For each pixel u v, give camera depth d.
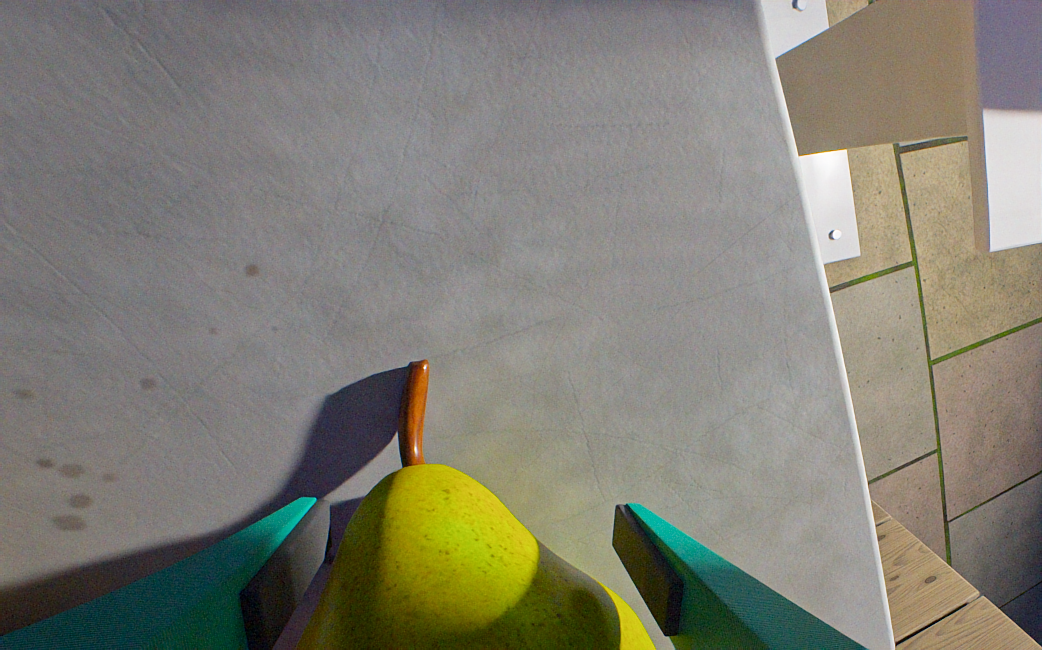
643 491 0.118
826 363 0.121
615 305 0.099
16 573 0.078
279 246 0.072
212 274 0.070
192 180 0.065
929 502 1.408
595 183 0.087
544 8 0.072
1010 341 1.275
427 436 0.095
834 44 0.383
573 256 0.092
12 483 0.073
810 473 0.133
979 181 0.249
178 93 0.062
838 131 0.433
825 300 0.114
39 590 0.080
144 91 0.061
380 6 0.065
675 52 0.081
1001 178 0.248
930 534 1.463
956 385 1.271
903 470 1.325
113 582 0.083
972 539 1.543
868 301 1.089
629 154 0.087
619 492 0.116
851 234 0.996
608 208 0.090
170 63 0.061
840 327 1.092
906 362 1.190
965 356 1.243
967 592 0.412
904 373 1.201
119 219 0.065
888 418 1.239
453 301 0.087
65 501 0.076
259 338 0.076
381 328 0.084
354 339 0.083
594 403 0.106
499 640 0.068
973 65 0.219
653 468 0.117
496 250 0.086
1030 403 1.394
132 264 0.067
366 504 0.079
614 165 0.087
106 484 0.077
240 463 0.083
